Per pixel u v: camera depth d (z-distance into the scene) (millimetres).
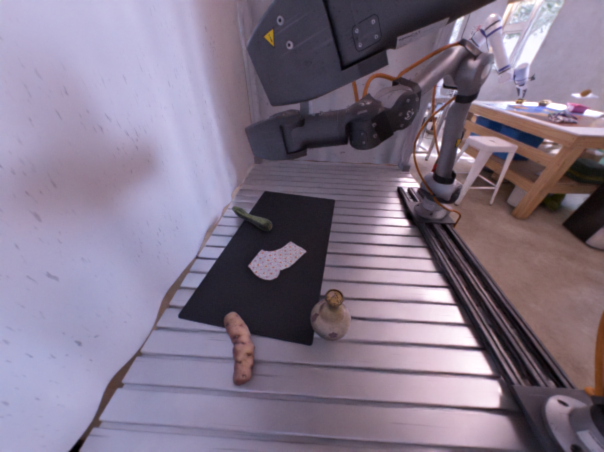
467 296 523
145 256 452
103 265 345
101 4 319
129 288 400
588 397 366
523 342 460
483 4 165
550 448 315
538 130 1895
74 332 314
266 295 526
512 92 4939
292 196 896
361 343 459
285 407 363
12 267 242
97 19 315
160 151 458
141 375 391
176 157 521
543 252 1741
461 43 443
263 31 196
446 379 402
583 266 1634
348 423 349
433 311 510
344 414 358
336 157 1198
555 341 1184
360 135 392
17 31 241
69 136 299
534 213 2192
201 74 602
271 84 225
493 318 486
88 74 313
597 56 3495
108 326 359
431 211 760
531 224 2040
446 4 160
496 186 2162
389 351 437
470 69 445
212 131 681
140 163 414
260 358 419
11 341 249
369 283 578
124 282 388
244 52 891
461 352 440
